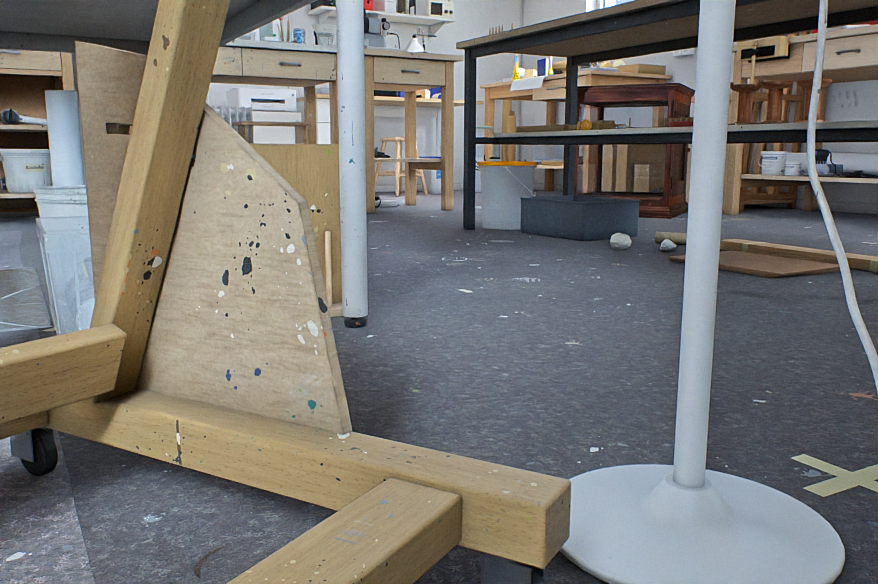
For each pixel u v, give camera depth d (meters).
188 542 0.685
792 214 4.329
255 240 0.639
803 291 1.930
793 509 0.715
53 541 0.684
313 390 0.632
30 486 0.796
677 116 4.163
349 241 1.481
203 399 0.700
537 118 6.979
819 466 0.852
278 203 0.621
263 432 0.629
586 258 2.518
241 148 0.632
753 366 1.253
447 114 4.460
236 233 0.649
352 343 1.396
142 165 0.624
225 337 0.674
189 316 0.692
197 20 0.593
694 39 2.929
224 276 0.663
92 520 0.725
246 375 0.668
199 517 0.732
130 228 0.642
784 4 2.298
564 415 1.017
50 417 0.757
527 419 1.002
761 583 0.593
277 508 0.750
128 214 0.641
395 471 0.555
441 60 4.397
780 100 2.501
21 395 0.599
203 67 0.619
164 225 0.668
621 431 0.960
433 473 0.549
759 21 2.597
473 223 3.426
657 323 1.565
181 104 0.619
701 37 0.623
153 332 0.720
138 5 1.930
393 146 6.624
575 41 3.079
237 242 0.650
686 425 0.672
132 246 0.649
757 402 1.072
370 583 0.436
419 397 1.090
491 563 0.539
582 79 5.310
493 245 2.861
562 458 0.875
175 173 0.649
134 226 0.641
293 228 0.617
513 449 0.901
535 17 6.883
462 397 1.091
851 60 3.582
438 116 6.690
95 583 0.620
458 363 1.266
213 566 0.645
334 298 1.658
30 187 3.538
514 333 1.476
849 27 3.573
